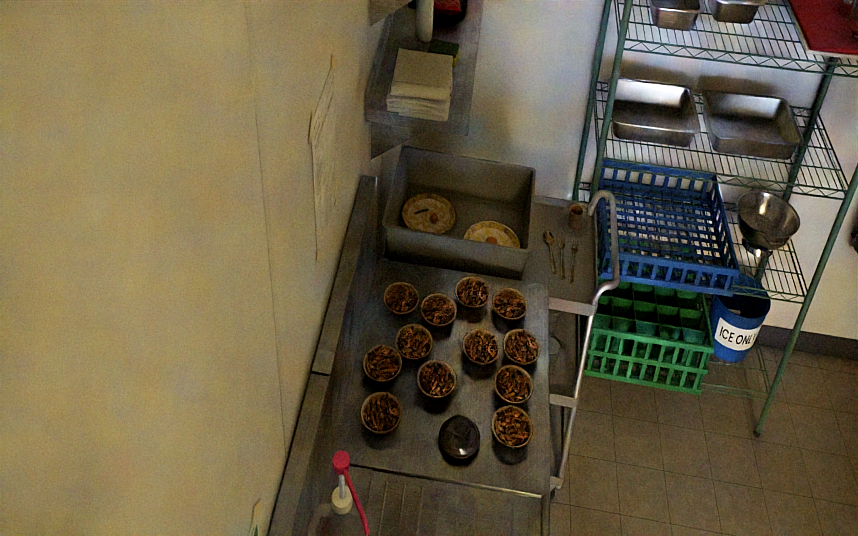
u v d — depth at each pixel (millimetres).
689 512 3052
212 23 1002
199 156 995
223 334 1152
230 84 1088
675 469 3176
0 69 591
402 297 2291
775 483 3170
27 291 648
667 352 3207
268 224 1335
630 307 3235
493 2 2957
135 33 795
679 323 3171
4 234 612
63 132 680
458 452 1966
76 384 741
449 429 1991
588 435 3252
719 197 3108
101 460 806
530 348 2196
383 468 1952
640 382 3165
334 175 1872
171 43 883
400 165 2676
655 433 3285
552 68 3066
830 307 3505
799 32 2562
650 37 2958
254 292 1292
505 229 2662
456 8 2594
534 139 3237
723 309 3180
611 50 3001
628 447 3228
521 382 2118
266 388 1427
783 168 3179
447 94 2198
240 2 1102
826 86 2950
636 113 2915
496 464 1981
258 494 1443
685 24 2525
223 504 1234
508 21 2988
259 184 1266
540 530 1871
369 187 2254
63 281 701
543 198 2796
